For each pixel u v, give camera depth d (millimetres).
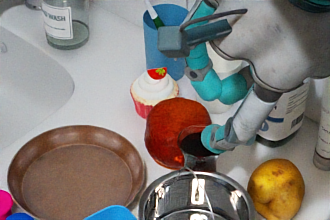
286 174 910
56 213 911
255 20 528
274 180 903
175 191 911
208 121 976
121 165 978
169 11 1082
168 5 1074
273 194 901
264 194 902
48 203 920
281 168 916
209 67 670
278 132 1007
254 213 861
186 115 973
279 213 906
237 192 887
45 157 973
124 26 1188
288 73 547
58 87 1151
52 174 954
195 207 944
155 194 882
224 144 638
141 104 1018
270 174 908
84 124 1028
